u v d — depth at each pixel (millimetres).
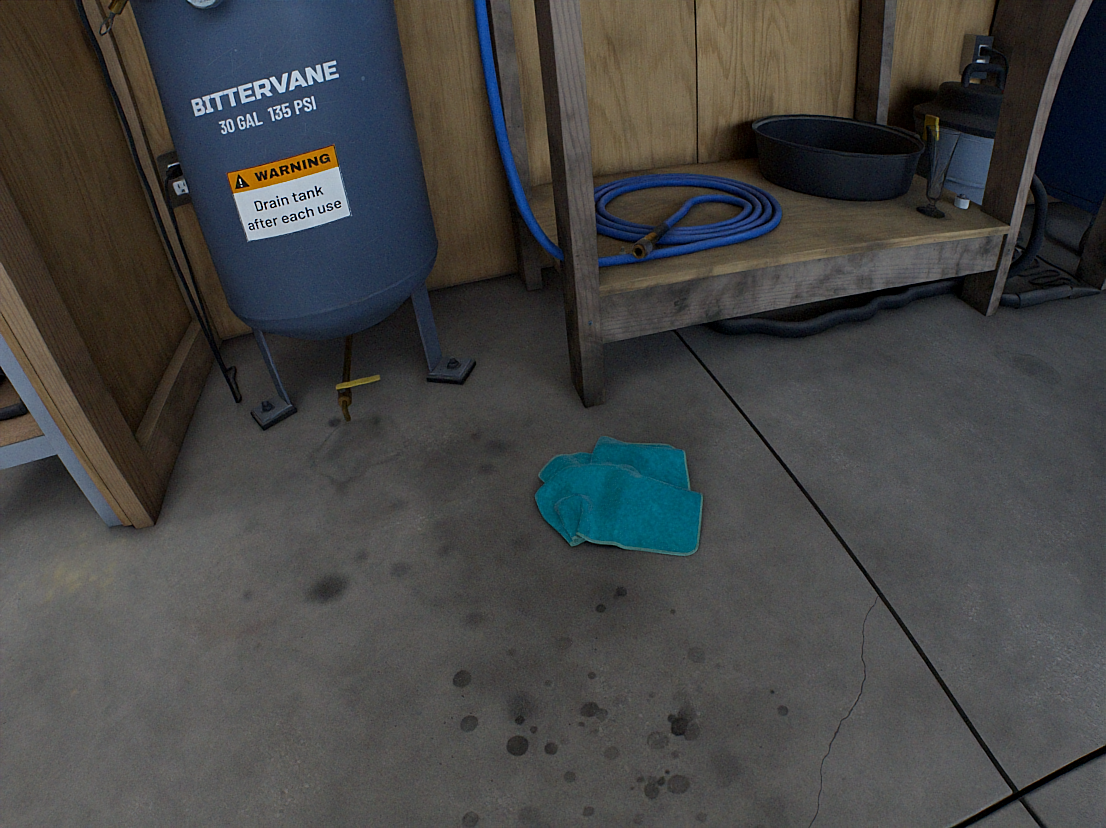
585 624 688
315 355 1248
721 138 1361
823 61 1285
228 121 701
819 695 578
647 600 706
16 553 833
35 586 772
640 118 1291
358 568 782
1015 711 511
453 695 627
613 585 728
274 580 773
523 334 1225
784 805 491
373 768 561
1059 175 1350
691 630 666
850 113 1384
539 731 587
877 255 984
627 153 1335
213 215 807
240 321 1337
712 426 946
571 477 826
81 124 838
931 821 446
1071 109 1259
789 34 1229
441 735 590
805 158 1098
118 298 940
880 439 880
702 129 1338
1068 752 467
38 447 756
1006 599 622
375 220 870
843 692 576
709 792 515
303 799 531
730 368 1066
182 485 947
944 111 1191
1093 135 1225
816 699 575
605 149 1318
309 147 755
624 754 558
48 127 743
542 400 1042
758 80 1288
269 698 629
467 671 651
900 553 708
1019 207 983
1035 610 600
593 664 645
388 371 1165
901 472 819
